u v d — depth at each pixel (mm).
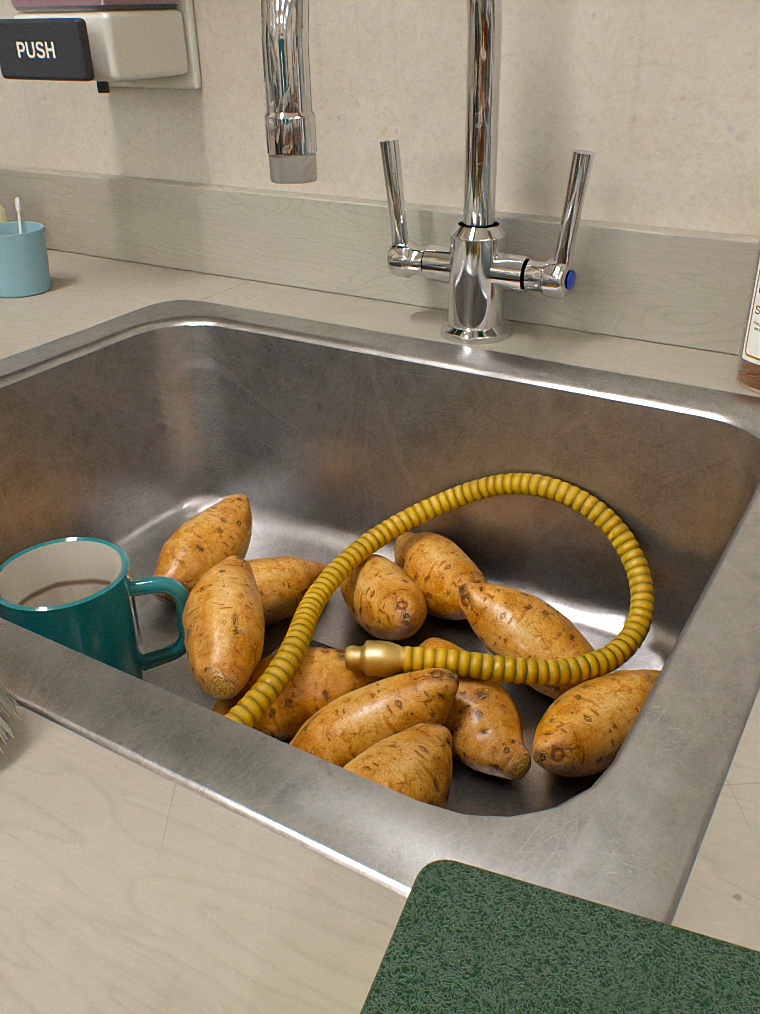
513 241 698
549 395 612
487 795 517
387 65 709
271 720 538
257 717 499
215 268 864
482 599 584
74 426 691
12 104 935
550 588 668
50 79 732
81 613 530
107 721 325
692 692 332
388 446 699
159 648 642
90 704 333
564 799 513
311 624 558
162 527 775
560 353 660
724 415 557
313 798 292
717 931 251
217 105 806
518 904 220
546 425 622
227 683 505
